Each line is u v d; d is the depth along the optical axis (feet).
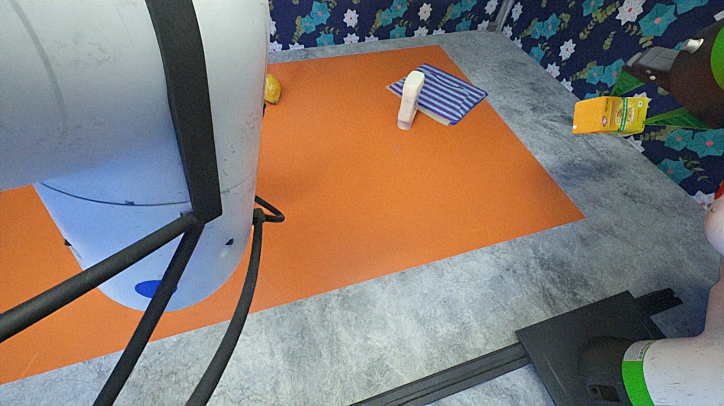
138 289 0.488
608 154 2.337
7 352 1.354
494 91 2.783
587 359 1.299
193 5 0.262
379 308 1.550
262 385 1.326
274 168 2.087
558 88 2.863
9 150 0.208
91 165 0.291
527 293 1.635
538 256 1.774
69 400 1.263
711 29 0.769
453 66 3.009
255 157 0.496
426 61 3.043
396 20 3.129
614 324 1.444
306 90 2.652
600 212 1.992
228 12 0.301
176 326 1.451
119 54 0.228
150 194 0.362
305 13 2.801
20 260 1.611
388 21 3.113
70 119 0.225
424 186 2.052
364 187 2.022
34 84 0.194
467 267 1.710
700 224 1.970
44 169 0.247
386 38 3.277
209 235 0.478
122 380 0.369
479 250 1.779
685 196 2.112
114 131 0.263
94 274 0.280
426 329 1.499
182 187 0.379
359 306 1.551
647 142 2.306
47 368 1.324
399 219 1.881
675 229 1.937
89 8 0.203
